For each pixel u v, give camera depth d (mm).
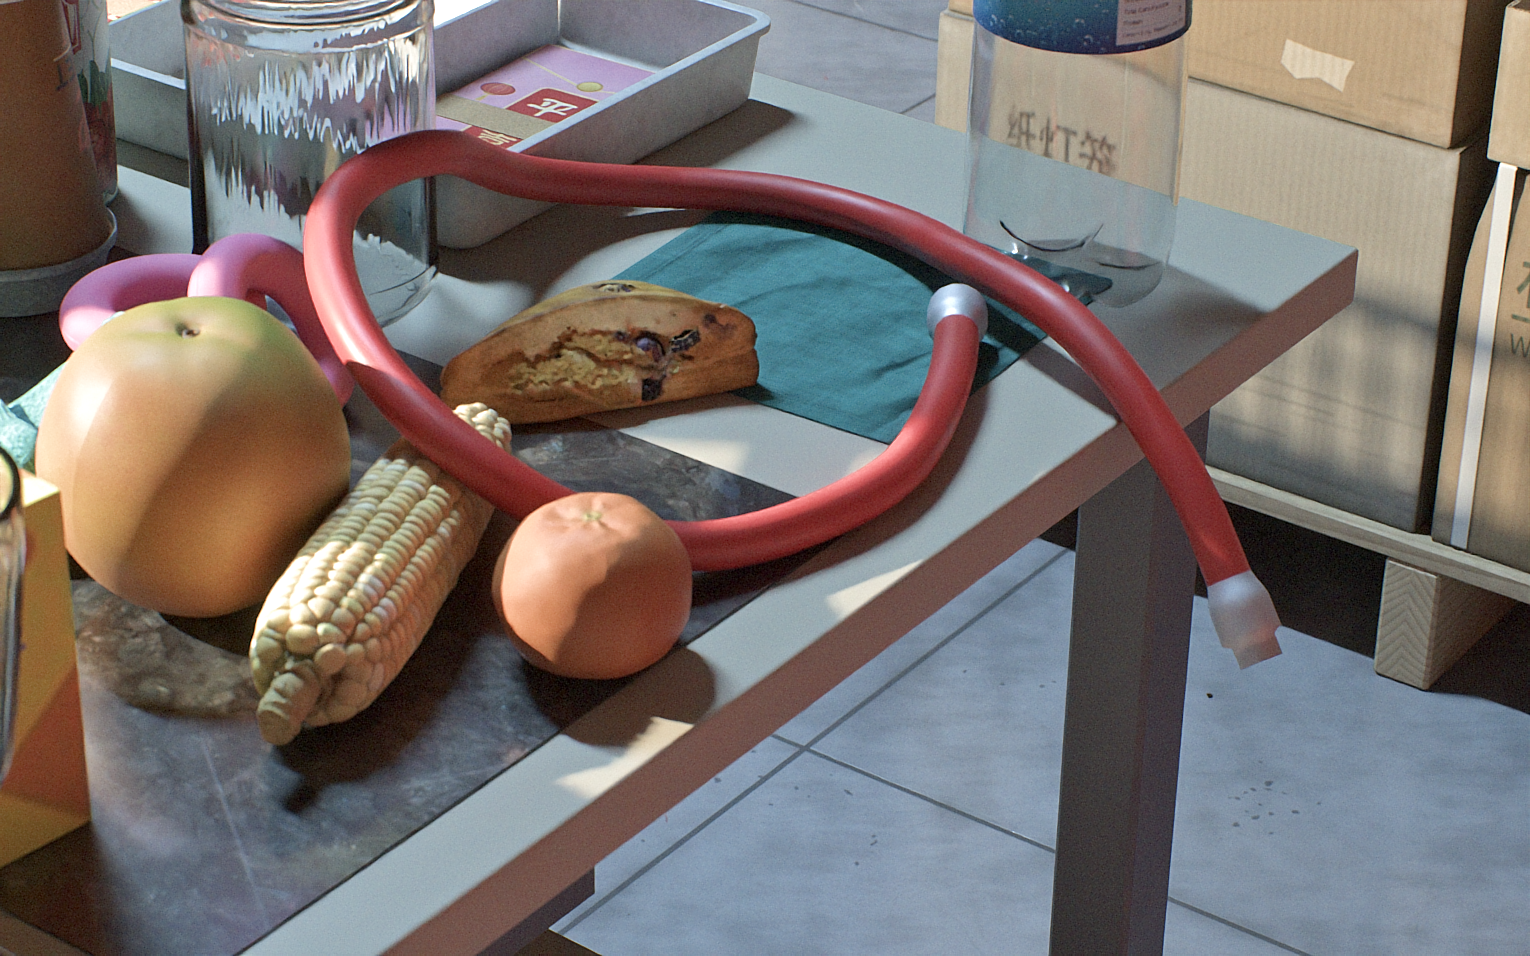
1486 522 2461
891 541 1179
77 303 1237
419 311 1329
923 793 2407
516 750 1059
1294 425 2527
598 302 1257
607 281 1276
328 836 1016
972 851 2346
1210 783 2425
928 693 2521
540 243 1386
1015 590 2654
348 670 1050
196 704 1078
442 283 1351
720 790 2405
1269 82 2427
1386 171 2398
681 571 1083
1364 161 2405
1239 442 2562
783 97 1525
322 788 1038
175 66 1529
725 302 1339
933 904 2291
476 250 1378
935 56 3621
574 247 1383
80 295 1242
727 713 1088
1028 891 2306
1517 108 2319
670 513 1191
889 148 1478
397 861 1008
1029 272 1296
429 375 1279
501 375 1239
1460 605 2543
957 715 2496
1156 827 1504
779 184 1400
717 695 1091
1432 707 2519
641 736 1069
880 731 2475
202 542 1079
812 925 2268
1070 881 1518
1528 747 2475
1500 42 2380
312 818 1024
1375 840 2368
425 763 1051
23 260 1298
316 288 1166
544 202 1404
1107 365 1259
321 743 1060
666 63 1538
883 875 2319
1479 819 2393
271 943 972
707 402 1267
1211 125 2468
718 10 1513
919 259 1357
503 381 1239
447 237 1372
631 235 1394
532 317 1247
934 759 2445
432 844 1016
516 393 1239
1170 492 1244
